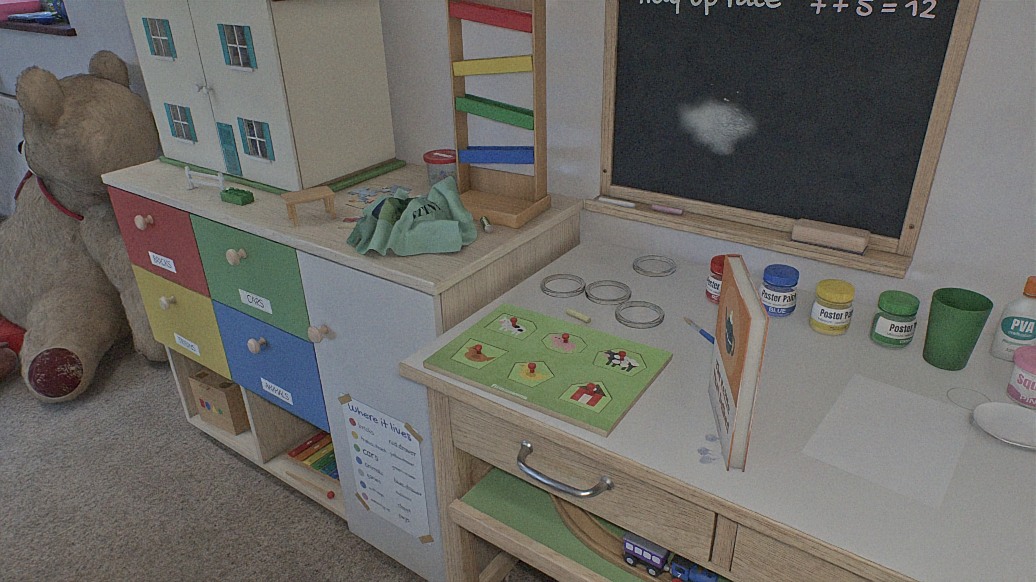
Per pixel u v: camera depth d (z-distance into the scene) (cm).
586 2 125.2
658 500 86.7
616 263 131.3
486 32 140.5
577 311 113.1
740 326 75.1
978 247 103.8
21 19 260.8
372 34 147.8
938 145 100.1
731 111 116.5
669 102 122.3
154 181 157.7
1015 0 90.2
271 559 161.4
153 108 164.7
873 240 110.5
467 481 115.2
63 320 220.1
